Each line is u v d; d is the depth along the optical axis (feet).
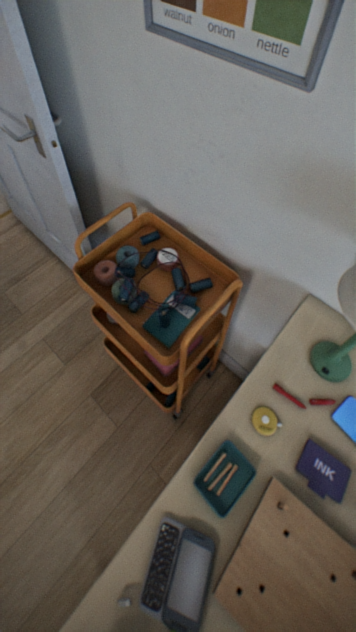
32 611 3.536
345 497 1.984
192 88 2.477
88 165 4.570
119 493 4.175
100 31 2.823
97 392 4.925
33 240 6.740
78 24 2.972
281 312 3.363
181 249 3.701
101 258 3.589
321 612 1.646
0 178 6.043
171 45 2.382
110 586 1.740
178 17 2.174
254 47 1.934
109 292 3.348
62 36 3.248
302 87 1.848
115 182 4.291
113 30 2.706
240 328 4.209
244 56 2.007
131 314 3.198
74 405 4.810
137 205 4.232
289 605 1.660
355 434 2.168
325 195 2.210
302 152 2.144
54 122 3.545
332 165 2.051
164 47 2.438
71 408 4.784
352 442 2.164
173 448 4.486
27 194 5.247
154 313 3.165
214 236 3.415
